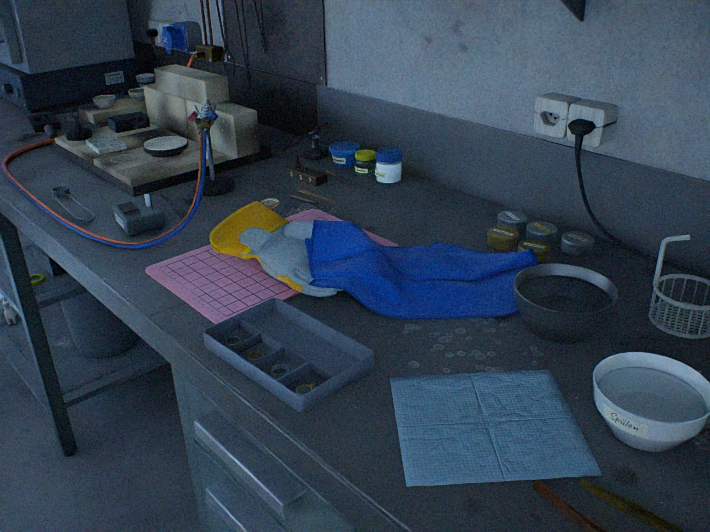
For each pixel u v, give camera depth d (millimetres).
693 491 663
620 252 1126
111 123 1691
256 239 1068
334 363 860
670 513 640
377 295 1006
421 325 942
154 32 2046
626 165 1095
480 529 630
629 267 1079
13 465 1971
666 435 676
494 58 1228
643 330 918
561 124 1120
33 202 1380
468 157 1340
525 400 792
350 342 872
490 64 1239
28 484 1903
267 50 1728
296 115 1721
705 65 962
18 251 1696
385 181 1419
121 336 2162
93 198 1392
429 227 1230
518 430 747
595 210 1165
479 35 1236
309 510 808
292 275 1012
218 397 864
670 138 1035
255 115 1529
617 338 903
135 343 2240
